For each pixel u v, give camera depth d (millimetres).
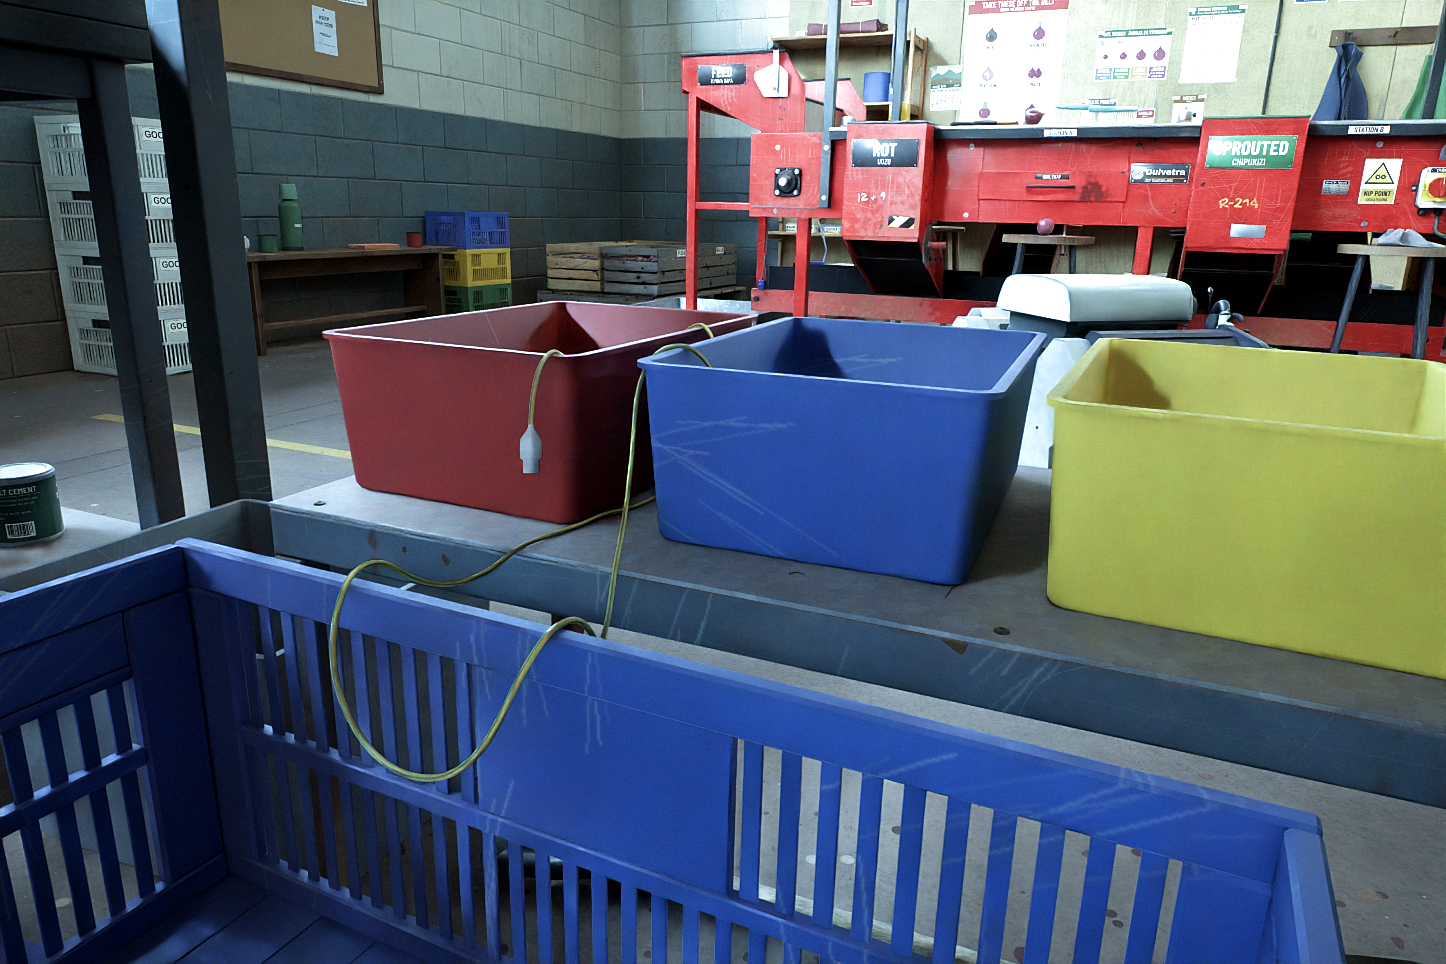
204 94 1204
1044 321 1993
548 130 6655
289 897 614
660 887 471
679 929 954
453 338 895
